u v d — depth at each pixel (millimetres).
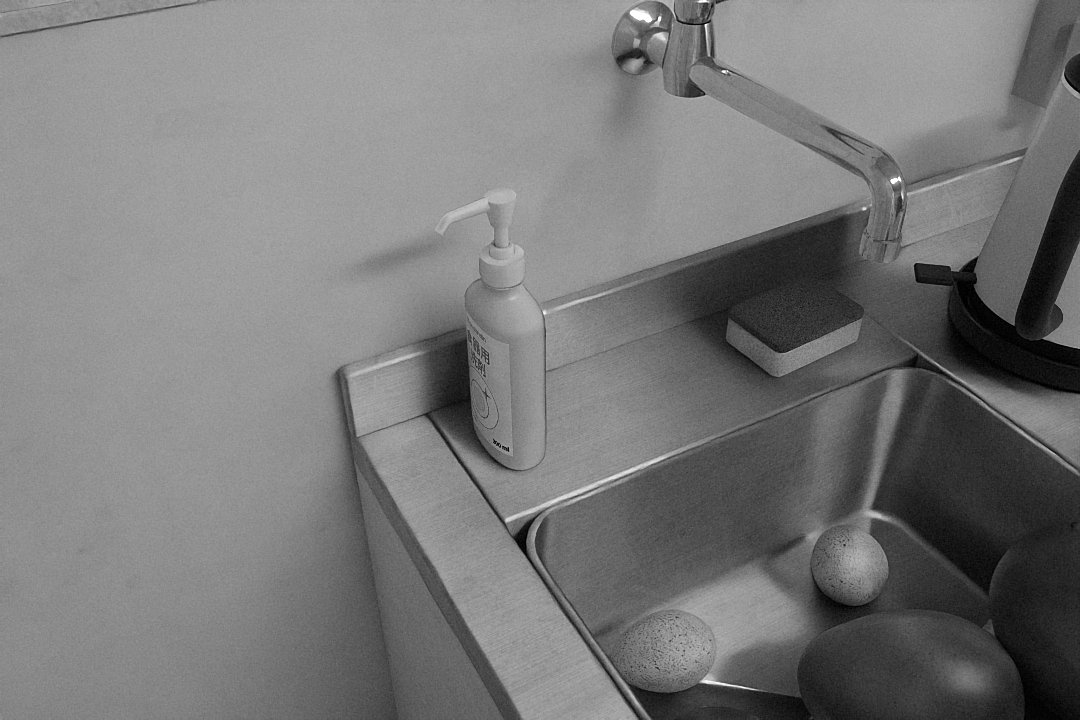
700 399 779
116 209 585
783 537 865
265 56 578
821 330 795
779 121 582
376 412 742
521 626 614
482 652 600
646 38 678
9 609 702
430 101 645
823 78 802
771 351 788
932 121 896
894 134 881
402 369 732
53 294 594
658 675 732
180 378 667
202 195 605
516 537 697
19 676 739
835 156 551
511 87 668
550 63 672
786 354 785
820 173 862
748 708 753
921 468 853
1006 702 655
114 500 695
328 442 760
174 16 542
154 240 606
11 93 525
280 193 629
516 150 697
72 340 616
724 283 852
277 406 718
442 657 702
